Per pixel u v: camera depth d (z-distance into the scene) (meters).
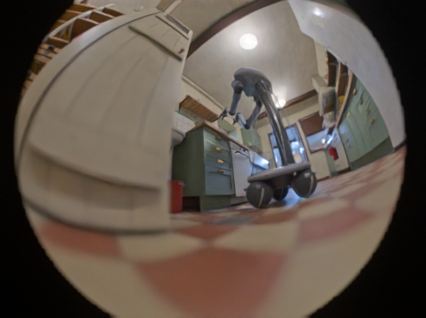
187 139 1.410
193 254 0.169
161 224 0.298
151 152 0.363
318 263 0.050
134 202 0.265
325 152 2.490
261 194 0.755
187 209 1.227
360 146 0.684
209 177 1.097
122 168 0.256
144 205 0.284
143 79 0.407
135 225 0.238
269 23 1.209
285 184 0.782
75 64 0.156
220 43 1.712
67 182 0.129
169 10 0.920
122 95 0.320
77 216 0.121
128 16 0.391
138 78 0.387
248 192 0.833
